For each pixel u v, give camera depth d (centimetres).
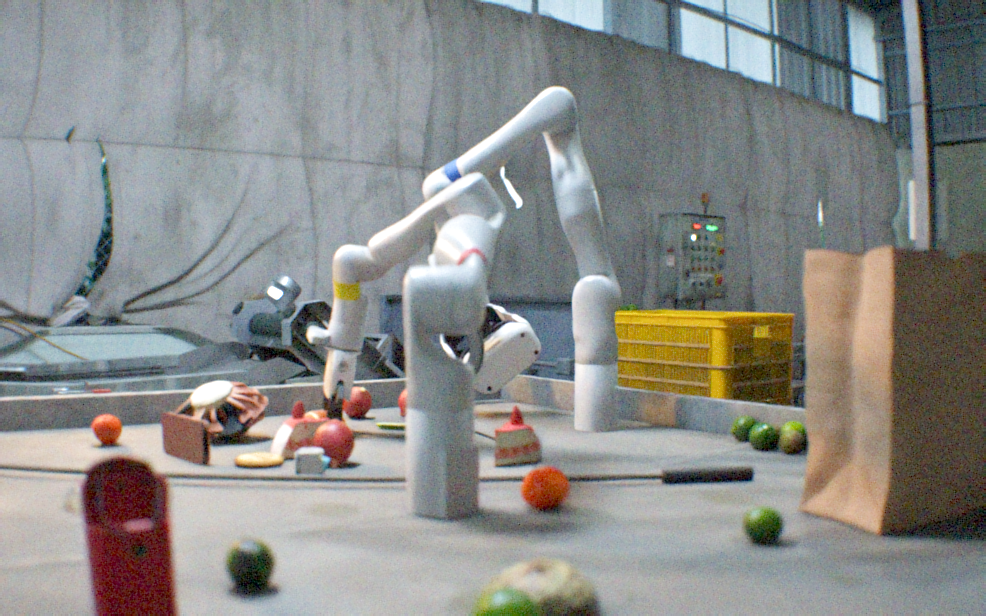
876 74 890.3
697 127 651.7
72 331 387.5
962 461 100.7
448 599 79.6
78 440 156.6
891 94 888.8
